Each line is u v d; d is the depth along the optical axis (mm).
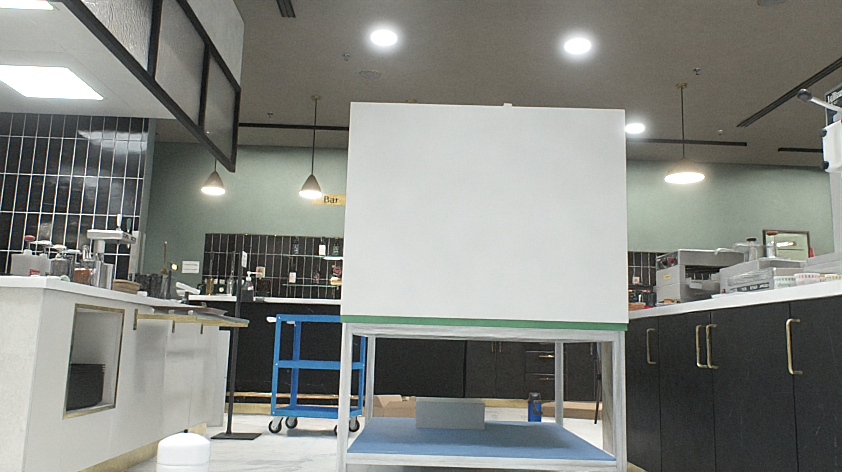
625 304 3035
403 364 6645
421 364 6651
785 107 7170
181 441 2703
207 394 4975
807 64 6103
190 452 2690
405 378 6625
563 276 3055
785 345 2216
